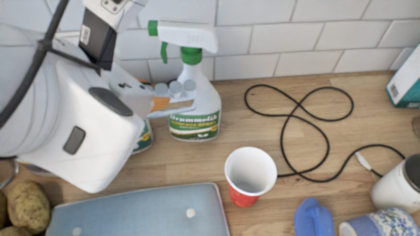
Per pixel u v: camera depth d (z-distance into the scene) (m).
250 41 0.589
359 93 0.662
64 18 0.503
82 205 0.464
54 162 0.191
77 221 0.445
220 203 0.484
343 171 0.543
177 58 0.607
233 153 0.438
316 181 0.523
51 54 0.178
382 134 0.595
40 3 0.475
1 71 0.146
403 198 0.439
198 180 0.523
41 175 0.514
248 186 0.518
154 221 0.440
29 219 0.426
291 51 0.623
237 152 0.442
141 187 0.513
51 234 0.434
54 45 0.187
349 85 0.677
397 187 0.442
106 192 0.507
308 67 0.669
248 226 0.478
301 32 0.581
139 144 0.528
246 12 0.529
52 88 0.172
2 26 0.165
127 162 0.542
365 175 0.539
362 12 0.554
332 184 0.526
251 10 0.527
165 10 0.509
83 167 0.190
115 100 0.197
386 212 0.435
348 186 0.525
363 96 0.657
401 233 0.404
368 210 0.499
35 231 0.435
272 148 0.568
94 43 0.222
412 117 0.624
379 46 0.635
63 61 0.181
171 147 0.564
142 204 0.460
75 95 0.178
